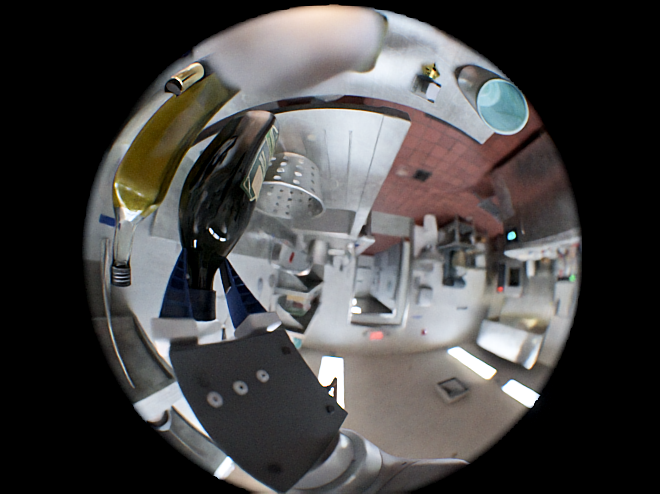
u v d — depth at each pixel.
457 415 0.424
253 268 0.809
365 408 0.971
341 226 1.043
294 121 0.184
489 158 0.575
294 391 0.055
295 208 0.449
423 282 2.376
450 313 2.261
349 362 2.007
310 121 0.185
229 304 0.096
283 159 0.264
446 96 0.068
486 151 0.533
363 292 8.383
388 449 0.338
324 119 0.180
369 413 0.884
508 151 0.330
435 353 2.037
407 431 0.509
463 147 0.668
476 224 1.904
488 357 1.184
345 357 2.165
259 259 0.873
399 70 0.059
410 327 2.298
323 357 2.104
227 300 0.098
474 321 2.169
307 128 0.203
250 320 0.081
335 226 1.045
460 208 1.646
